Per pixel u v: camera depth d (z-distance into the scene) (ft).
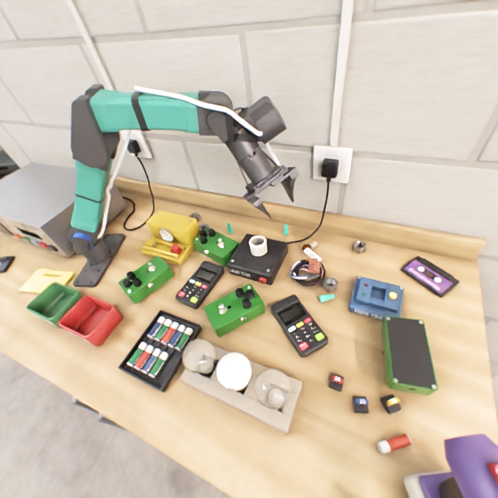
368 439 1.392
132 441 4.099
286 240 2.439
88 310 2.142
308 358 1.708
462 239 1.946
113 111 1.543
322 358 1.696
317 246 2.342
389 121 1.655
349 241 2.333
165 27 1.813
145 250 2.493
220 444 1.459
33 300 2.125
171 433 1.524
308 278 2.050
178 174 2.817
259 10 1.533
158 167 2.868
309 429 1.453
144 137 2.638
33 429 4.406
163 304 2.135
